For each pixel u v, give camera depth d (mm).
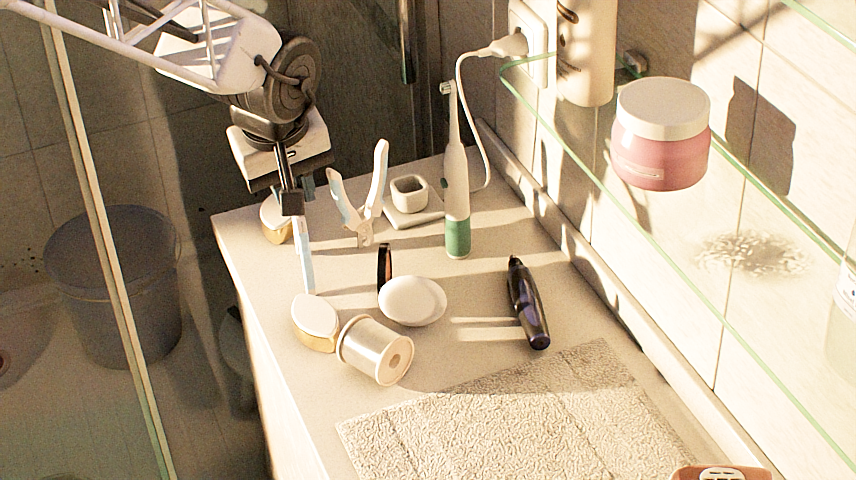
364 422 1182
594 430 1155
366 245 1414
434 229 1431
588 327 1279
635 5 1084
